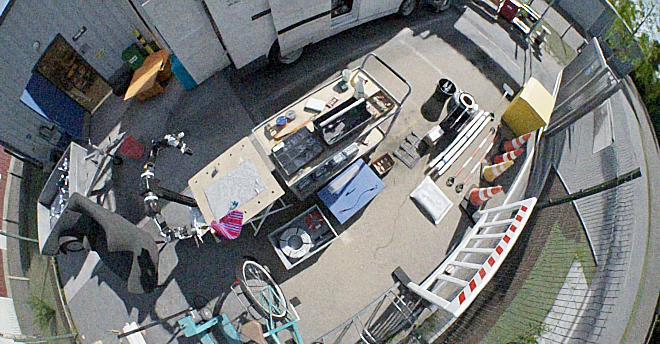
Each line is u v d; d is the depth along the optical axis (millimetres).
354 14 2753
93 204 1299
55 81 2723
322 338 1668
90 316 1382
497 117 2613
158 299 1742
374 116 1618
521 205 1305
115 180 2316
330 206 1976
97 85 3306
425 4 3773
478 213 1959
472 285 1059
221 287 1874
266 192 1456
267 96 2734
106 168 2394
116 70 2865
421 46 3129
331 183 2056
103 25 1934
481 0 4301
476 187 2209
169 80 2995
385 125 2544
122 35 2437
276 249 1845
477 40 3338
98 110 2930
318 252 2034
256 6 1743
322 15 2257
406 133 2503
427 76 2860
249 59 2288
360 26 3306
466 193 2193
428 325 1687
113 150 2518
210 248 2029
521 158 2360
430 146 2432
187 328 1320
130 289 1240
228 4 1548
